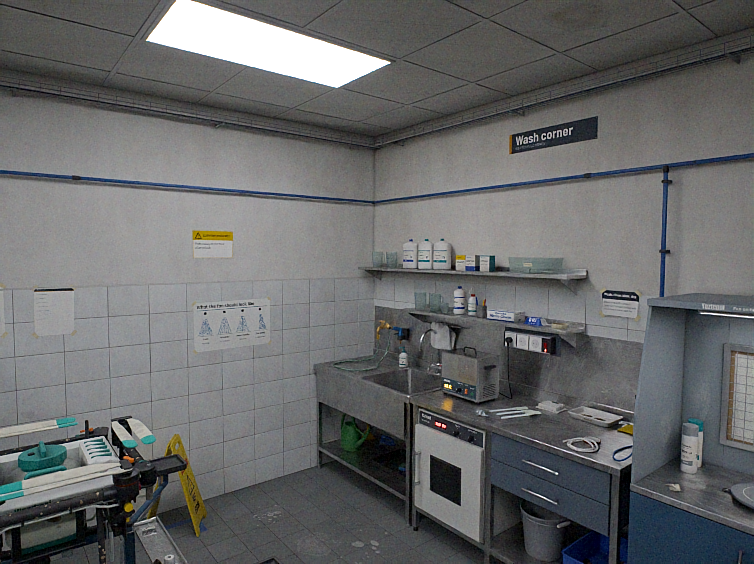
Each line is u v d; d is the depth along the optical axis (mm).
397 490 3426
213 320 3658
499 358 3469
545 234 3164
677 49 2526
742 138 2321
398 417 3344
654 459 2249
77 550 3033
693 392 2378
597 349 2907
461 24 2283
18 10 2140
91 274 3151
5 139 2844
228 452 3777
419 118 3895
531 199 3236
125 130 3234
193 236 3537
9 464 1862
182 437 3556
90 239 3138
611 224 2827
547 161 3135
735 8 2103
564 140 3035
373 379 3834
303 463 4197
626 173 2751
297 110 3677
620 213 2785
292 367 4089
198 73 2922
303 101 3467
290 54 2611
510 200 3366
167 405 3481
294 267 4058
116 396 3274
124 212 3253
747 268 2323
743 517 1854
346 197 4345
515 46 2523
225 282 3701
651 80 2630
